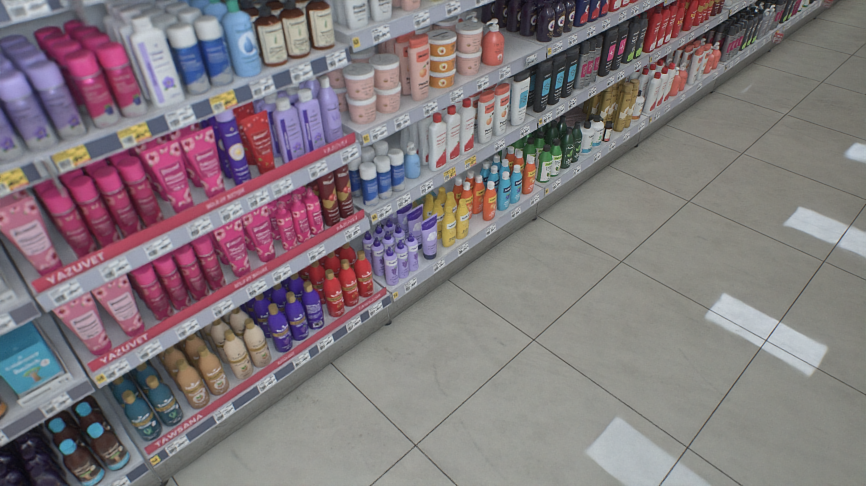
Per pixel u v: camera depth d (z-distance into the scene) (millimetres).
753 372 1940
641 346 2034
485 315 2162
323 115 1588
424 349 2044
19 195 1207
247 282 1614
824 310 2146
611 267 2349
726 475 1667
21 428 1313
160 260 1438
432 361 2003
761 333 2068
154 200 1335
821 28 4290
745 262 2355
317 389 1924
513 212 2359
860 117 3253
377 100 1706
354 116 1669
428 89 1794
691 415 1819
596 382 1922
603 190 2762
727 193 2723
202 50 1241
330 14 1407
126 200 1283
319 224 1754
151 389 1519
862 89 3517
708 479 1659
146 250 1328
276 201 1700
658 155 2990
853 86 3550
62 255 1298
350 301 1933
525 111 2250
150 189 1317
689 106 3348
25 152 1088
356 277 1930
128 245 1300
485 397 1886
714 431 1775
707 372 1944
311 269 1874
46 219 1403
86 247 1264
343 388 1924
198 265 1517
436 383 1932
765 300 2191
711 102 3426
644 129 3020
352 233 1818
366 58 1698
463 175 2551
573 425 1801
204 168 1386
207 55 1244
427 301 2224
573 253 2419
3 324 1173
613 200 2699
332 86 1689
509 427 1800
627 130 2824
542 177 2472
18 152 1070
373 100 1646
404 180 1919
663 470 1682
